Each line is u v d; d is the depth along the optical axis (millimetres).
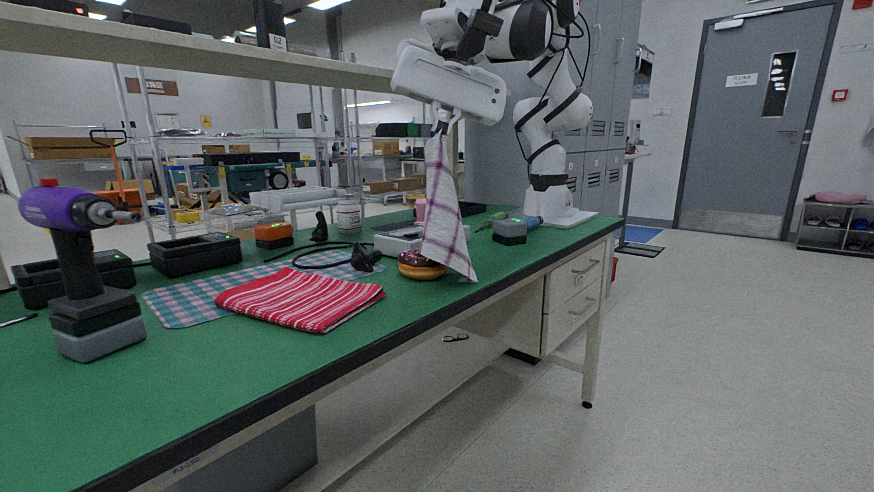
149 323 609
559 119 1243
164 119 8372
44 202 461
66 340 496
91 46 688
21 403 425
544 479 1227
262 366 487
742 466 1270
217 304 647
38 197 471
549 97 1267
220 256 867
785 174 3862
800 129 3729
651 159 4576
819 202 3488
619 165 2175
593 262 1296
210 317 622
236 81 9316
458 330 1780
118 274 736
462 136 6211
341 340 548
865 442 1366
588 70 1655
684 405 1559
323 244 1062
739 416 1495
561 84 1192
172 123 8490
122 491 341
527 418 1495
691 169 4346
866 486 1197
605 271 1395
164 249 802
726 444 1360
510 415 1513
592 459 1301
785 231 3943
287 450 964
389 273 824
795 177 3813
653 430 1428
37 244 4251
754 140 3957
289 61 842
